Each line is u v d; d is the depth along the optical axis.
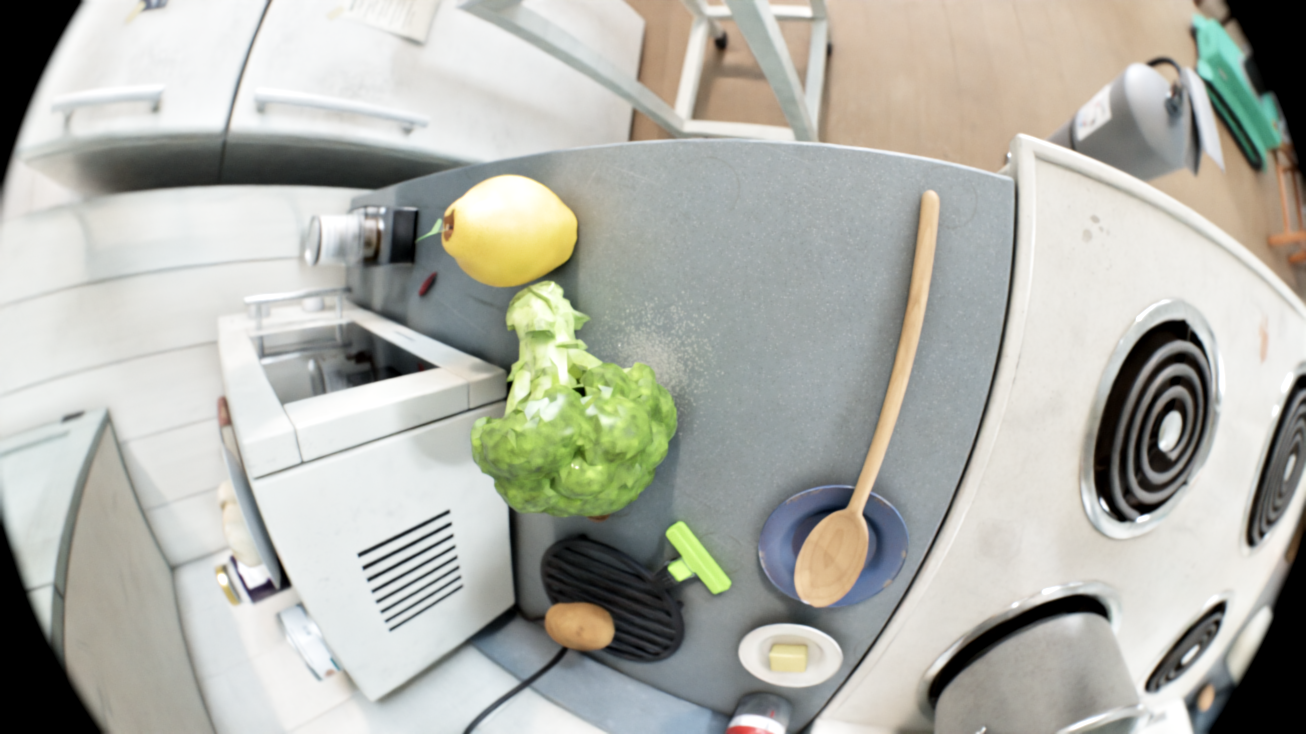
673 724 0.328
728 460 0.296
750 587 0.303
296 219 0.470
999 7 0.567
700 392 0.298
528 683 0.303
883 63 0.841
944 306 0.209
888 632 0.247
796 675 0.283
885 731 0.249
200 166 0.352
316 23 0.320
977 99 0.728
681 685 0.365
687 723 0.330
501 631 0.440
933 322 0.214
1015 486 0.195
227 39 0.193
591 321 0.334
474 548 0.371
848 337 0.243
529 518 0.419
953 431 0.215
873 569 0.241
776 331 0.265
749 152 0.252
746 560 0.301
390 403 0.259
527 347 0.282
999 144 0.731
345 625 0.220
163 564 0.208
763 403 0.277
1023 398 0.190
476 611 0.385
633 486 0.238
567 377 0.270
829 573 0.240
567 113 0.946
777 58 0.459
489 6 0.378
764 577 0.296
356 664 0.225
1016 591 0.192
